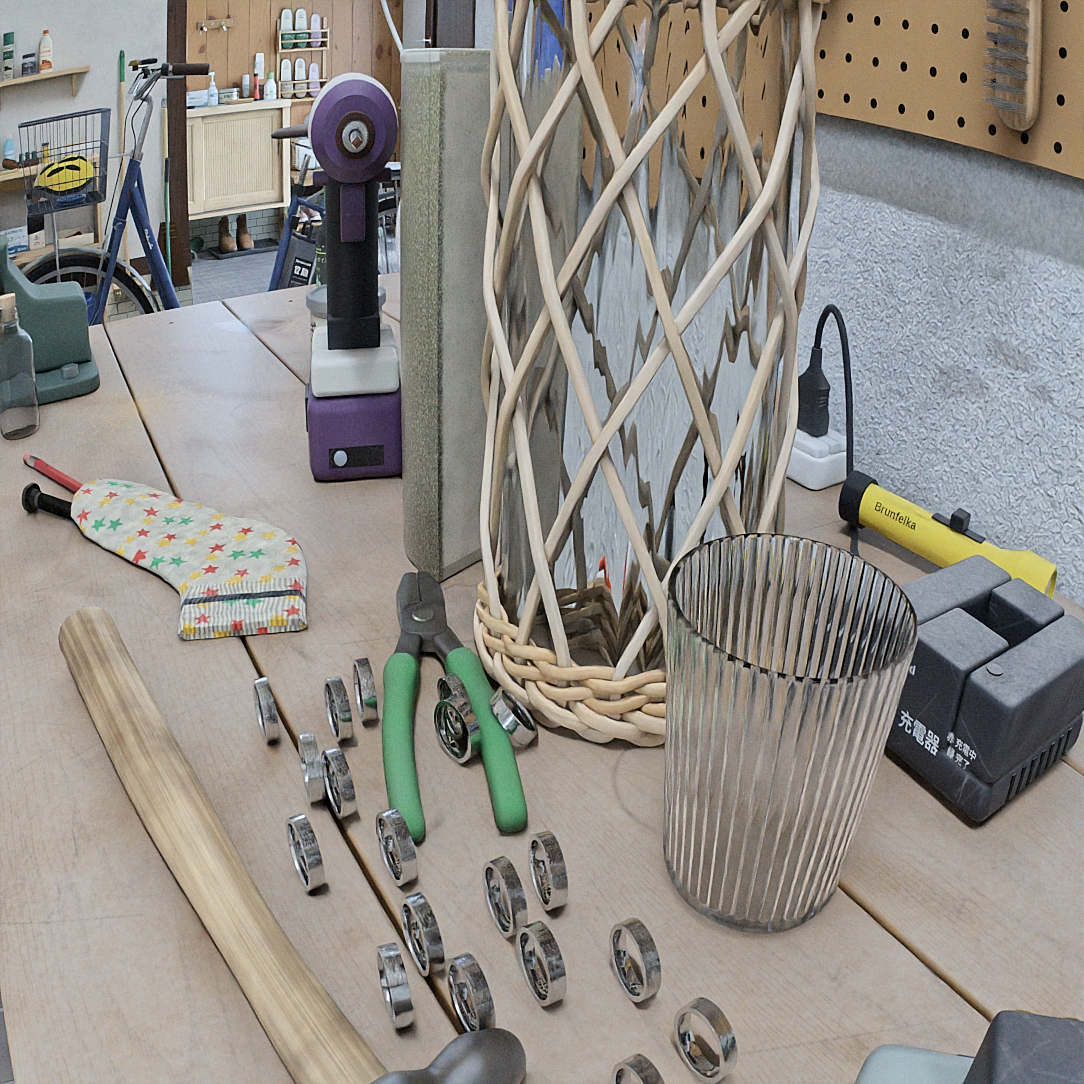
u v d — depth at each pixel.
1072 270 0.485
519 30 0.331
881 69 0.559
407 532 0.530
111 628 0.414
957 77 0.508
